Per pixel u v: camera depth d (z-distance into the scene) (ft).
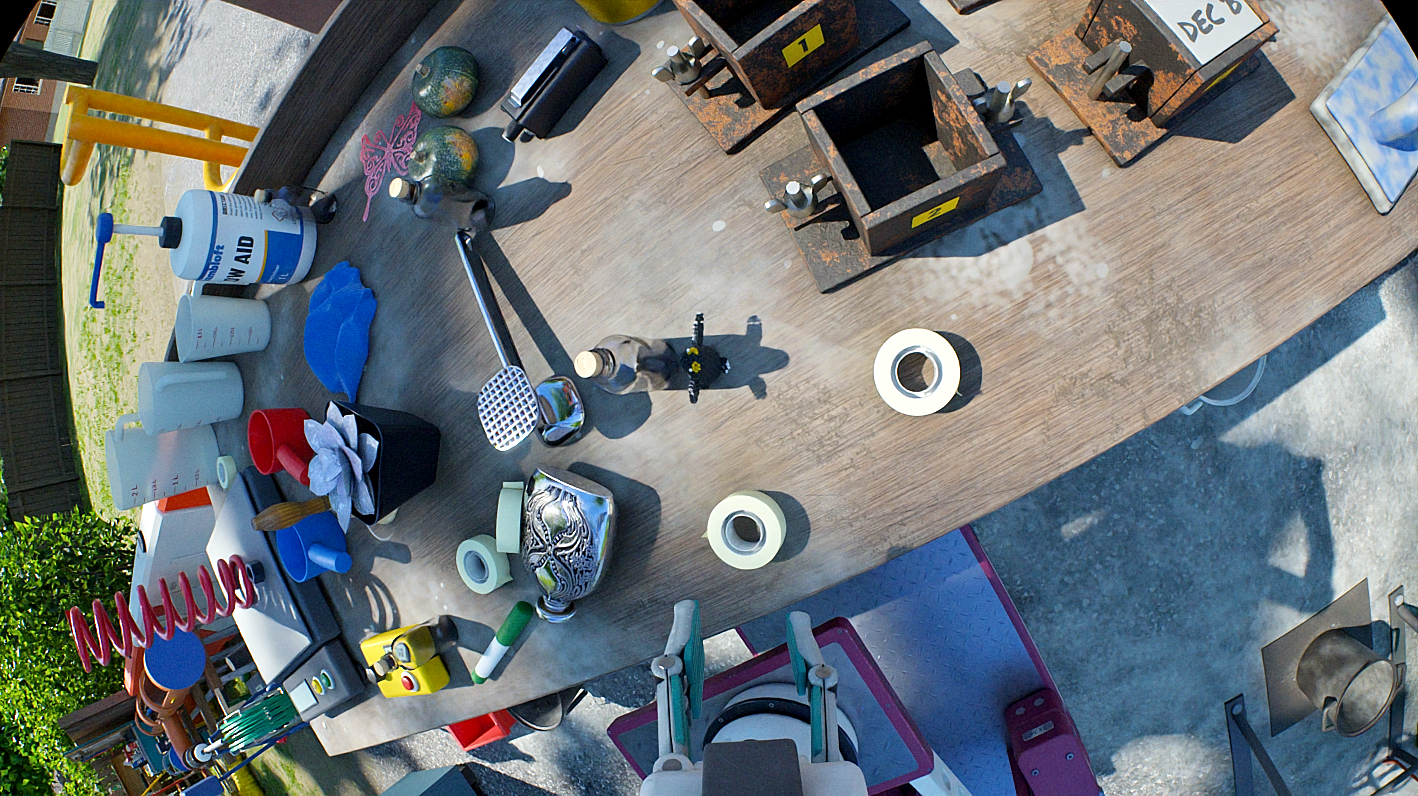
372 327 1.632
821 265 1.085
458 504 1.605
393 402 1.645
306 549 1.697
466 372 1.501
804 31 0.838
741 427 1.239
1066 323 0.950
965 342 1.034
